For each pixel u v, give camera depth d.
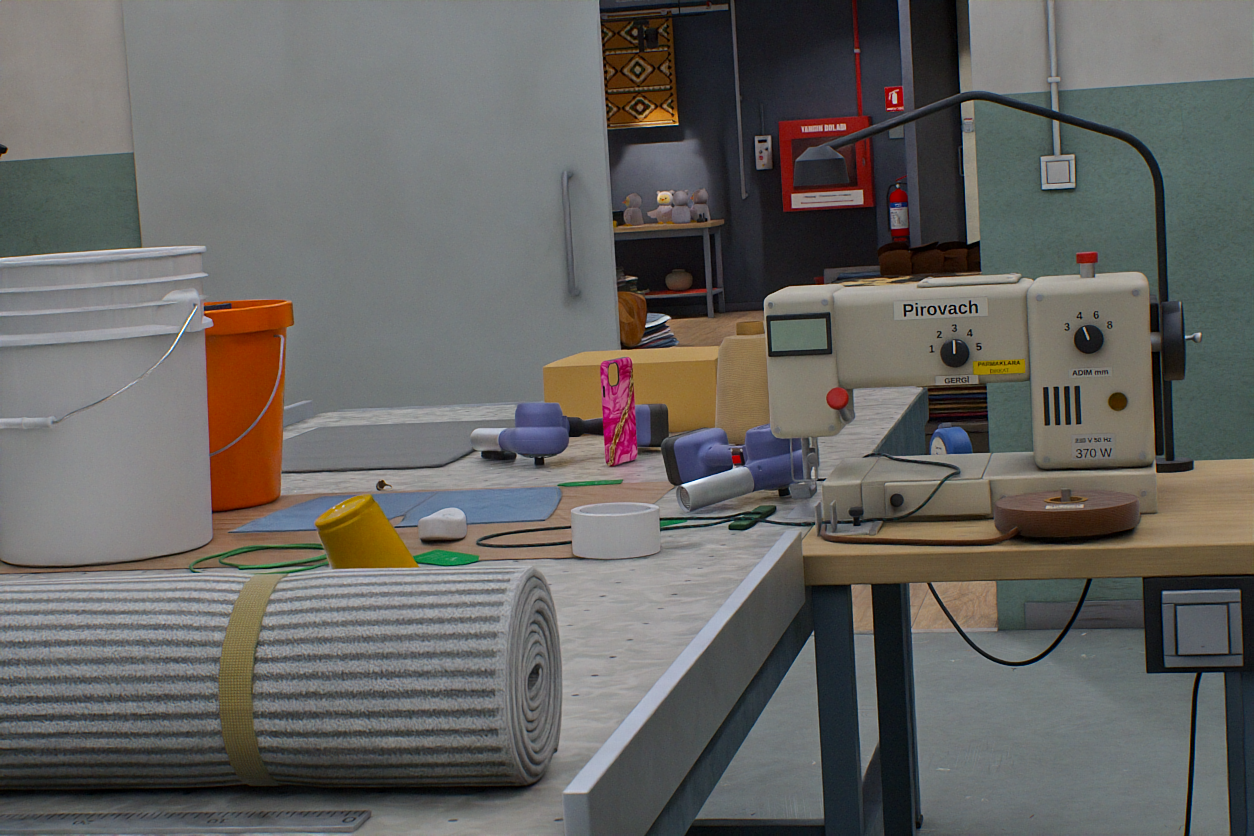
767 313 2.853
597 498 3.172
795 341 2.843
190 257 2.915
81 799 1.765
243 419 3.258
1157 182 3.071
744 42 18.898
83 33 6.407
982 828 4.350
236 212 6.321
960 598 6.552
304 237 6.291
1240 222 5.859
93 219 6.463
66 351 2.823
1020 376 2.811
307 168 6.267
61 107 6.444
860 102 18.696
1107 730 5.006
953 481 2.794
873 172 18.758
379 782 1.715
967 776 4.713
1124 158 5.897
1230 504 2.799
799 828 3.729
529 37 6.107
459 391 6.254
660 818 1.900
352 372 6.308
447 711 1.666
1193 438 5.942
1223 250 5.875
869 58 18.716
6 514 2.894
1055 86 5.888
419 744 1.677
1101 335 2.755
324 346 6.315
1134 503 2.624
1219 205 5.864
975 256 12.248
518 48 6.116
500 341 6.216
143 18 6.310
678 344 16.160
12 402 2.850
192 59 6.296
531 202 6.156
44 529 2.862
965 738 5.013
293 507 3.252
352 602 1.716
